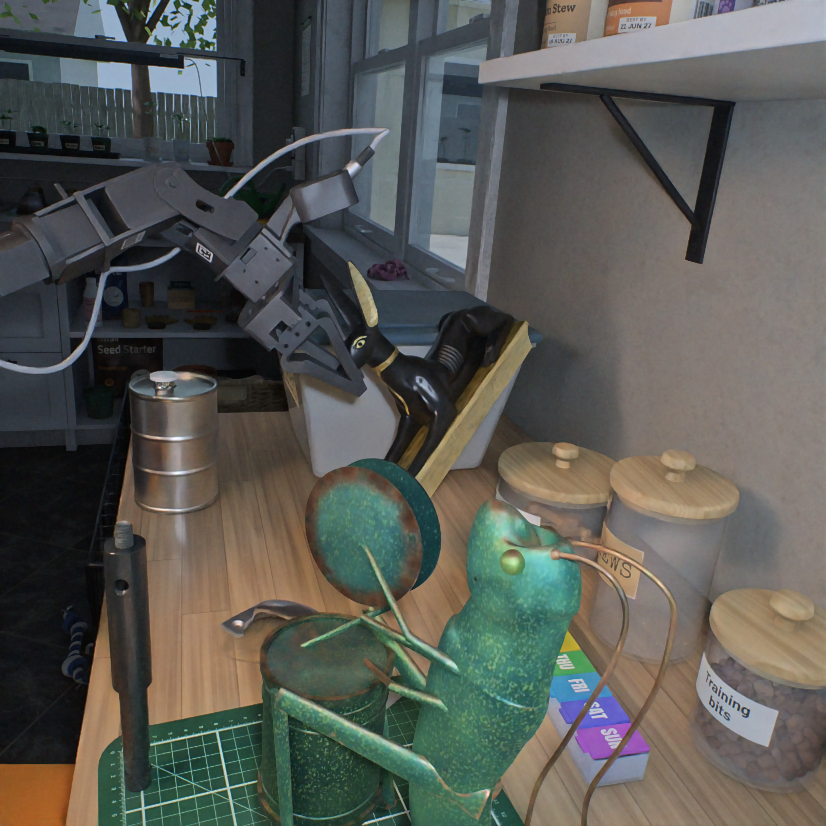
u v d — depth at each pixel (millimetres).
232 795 464
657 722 554
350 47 2578
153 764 481
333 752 350
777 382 628
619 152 847
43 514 2560
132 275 3426
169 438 763
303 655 367
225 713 528
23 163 3170
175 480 780
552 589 264
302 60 3044
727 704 498
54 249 508
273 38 3262
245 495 846
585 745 493
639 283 816
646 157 671
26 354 2865
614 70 492
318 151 2682
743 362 665
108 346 3267
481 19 1471
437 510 846
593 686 547
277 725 343
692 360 733
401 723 531
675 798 489
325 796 358
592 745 493
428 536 331
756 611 518
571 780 497
